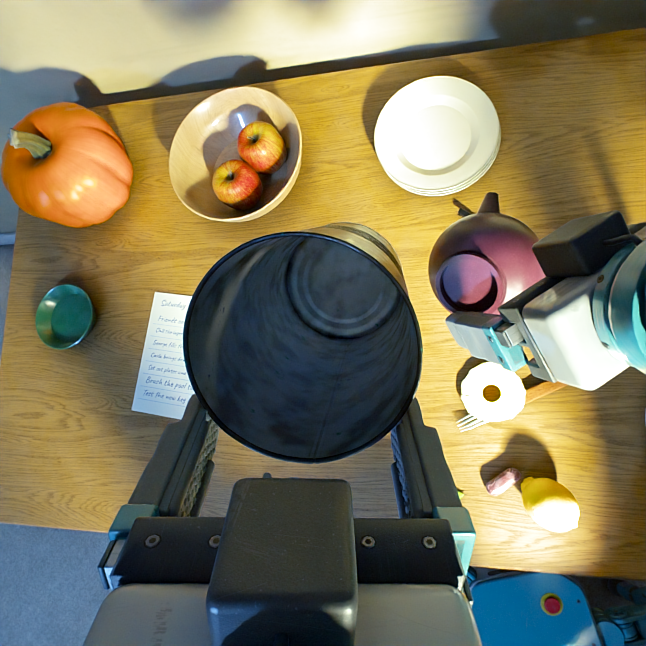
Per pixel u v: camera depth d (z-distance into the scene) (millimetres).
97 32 757
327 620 93
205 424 189
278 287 352
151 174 835
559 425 627
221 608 91
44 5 705
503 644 1026
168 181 825
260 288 298
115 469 766
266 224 769
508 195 687
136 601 110
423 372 678
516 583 1038
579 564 598
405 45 777
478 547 628
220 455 729
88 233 847
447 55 799
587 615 999
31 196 726
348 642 97
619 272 196
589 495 607
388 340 318
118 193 785
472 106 693
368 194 737
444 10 705
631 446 605
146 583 117
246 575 95
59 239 860
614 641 996
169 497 153
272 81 808
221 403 208
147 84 884
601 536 597
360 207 737
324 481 120
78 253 846
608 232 221
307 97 787
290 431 222
